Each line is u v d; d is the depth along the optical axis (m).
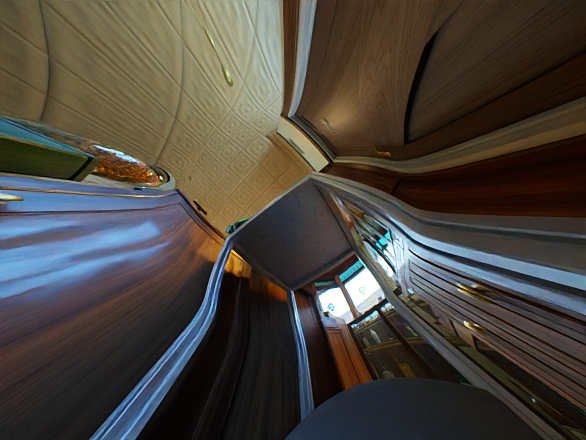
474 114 0.406
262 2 1.968
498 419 0.092
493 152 0.386
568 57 0.364
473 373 0.301
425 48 0.405
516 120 0.397
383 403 0.102
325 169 1.819
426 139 0.465
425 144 0.474
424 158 0.483
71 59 2.074
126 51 2.017
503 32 0.369
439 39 0.398
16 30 2.040
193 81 2.077
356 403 0.107
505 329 0.568
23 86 2.181
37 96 2.204
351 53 0.508
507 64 0.378
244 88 2.139
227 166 2.966
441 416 0.095
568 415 1.119
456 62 0.395
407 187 0.558
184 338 0.216
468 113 0.414
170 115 2.201
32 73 2.134
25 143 0.436
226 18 1.963
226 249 0.583
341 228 0.752
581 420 1.127
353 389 0.109
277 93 2.238
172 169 2.558
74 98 2.188
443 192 0.419
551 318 0.392
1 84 2.194
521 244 0.078
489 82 0.390
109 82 2.111
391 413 0.100
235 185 3.229
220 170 2.968
